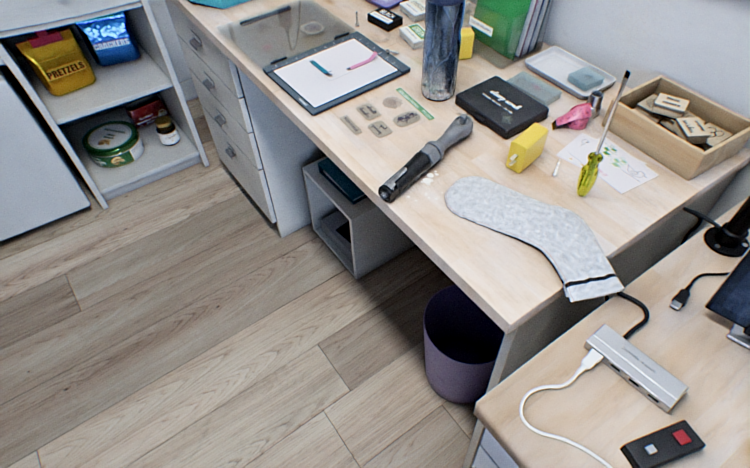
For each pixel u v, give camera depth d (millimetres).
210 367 1514
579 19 1124
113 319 1624
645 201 879
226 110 1542
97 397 1463
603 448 630
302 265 1749
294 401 1444
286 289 1686
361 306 1641
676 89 995
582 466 617
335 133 1008
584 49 1147
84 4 1500
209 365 1518
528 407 662
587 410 659
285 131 1537
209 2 1325
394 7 1326
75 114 1681
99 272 1741
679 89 990
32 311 1649
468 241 826
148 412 1433
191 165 2078
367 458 1345
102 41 1793
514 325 742
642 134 943
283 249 1795
